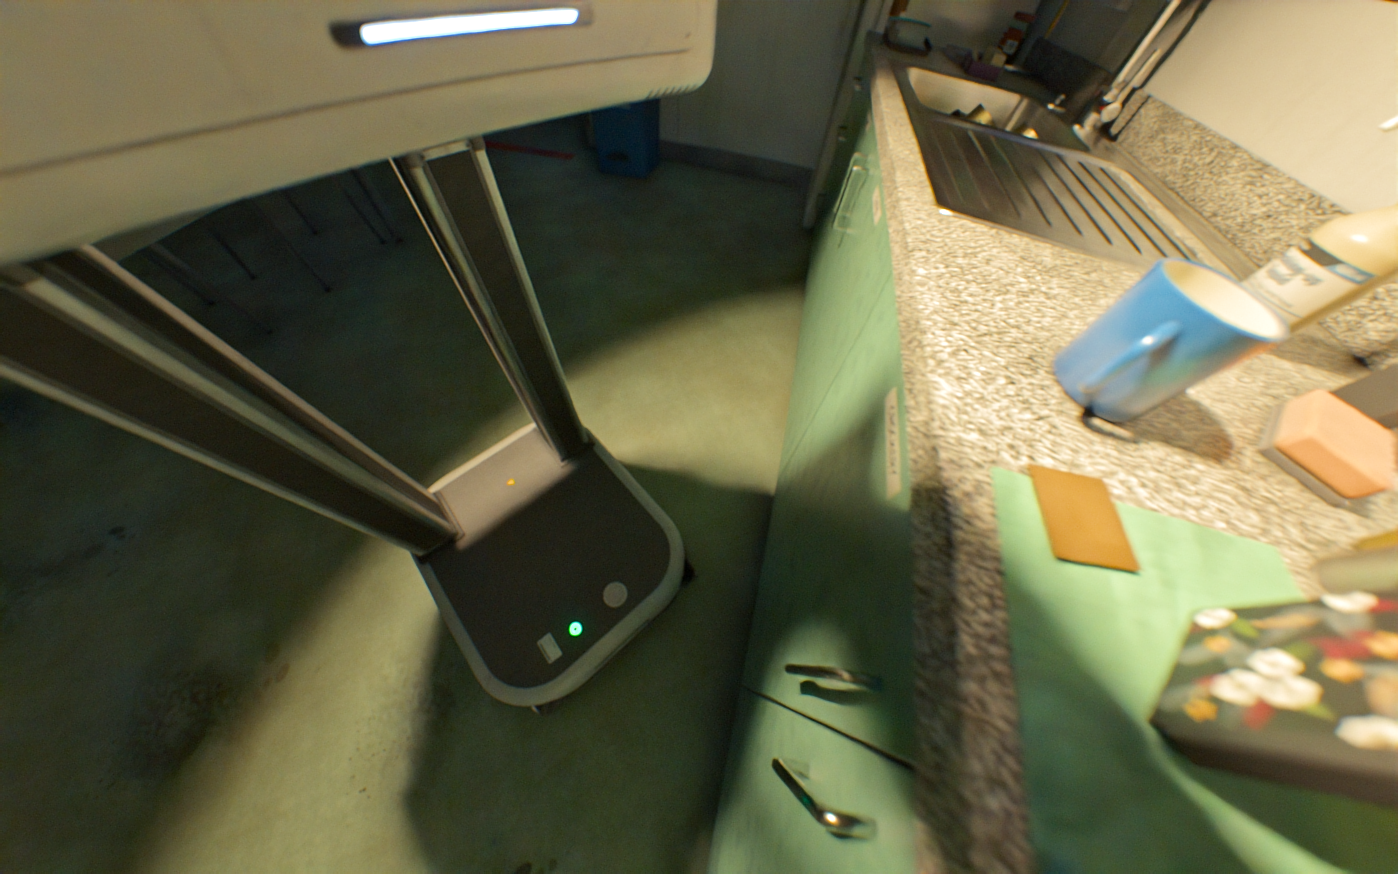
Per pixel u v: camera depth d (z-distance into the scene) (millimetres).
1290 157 461
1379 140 377
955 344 288
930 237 381
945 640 177
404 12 119
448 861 657
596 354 1418
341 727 749
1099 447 245
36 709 686
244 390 367
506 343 556
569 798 734
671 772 777
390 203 1892
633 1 166
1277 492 239
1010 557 194
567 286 1618
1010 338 301
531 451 892
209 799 655
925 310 308
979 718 152
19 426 1024
